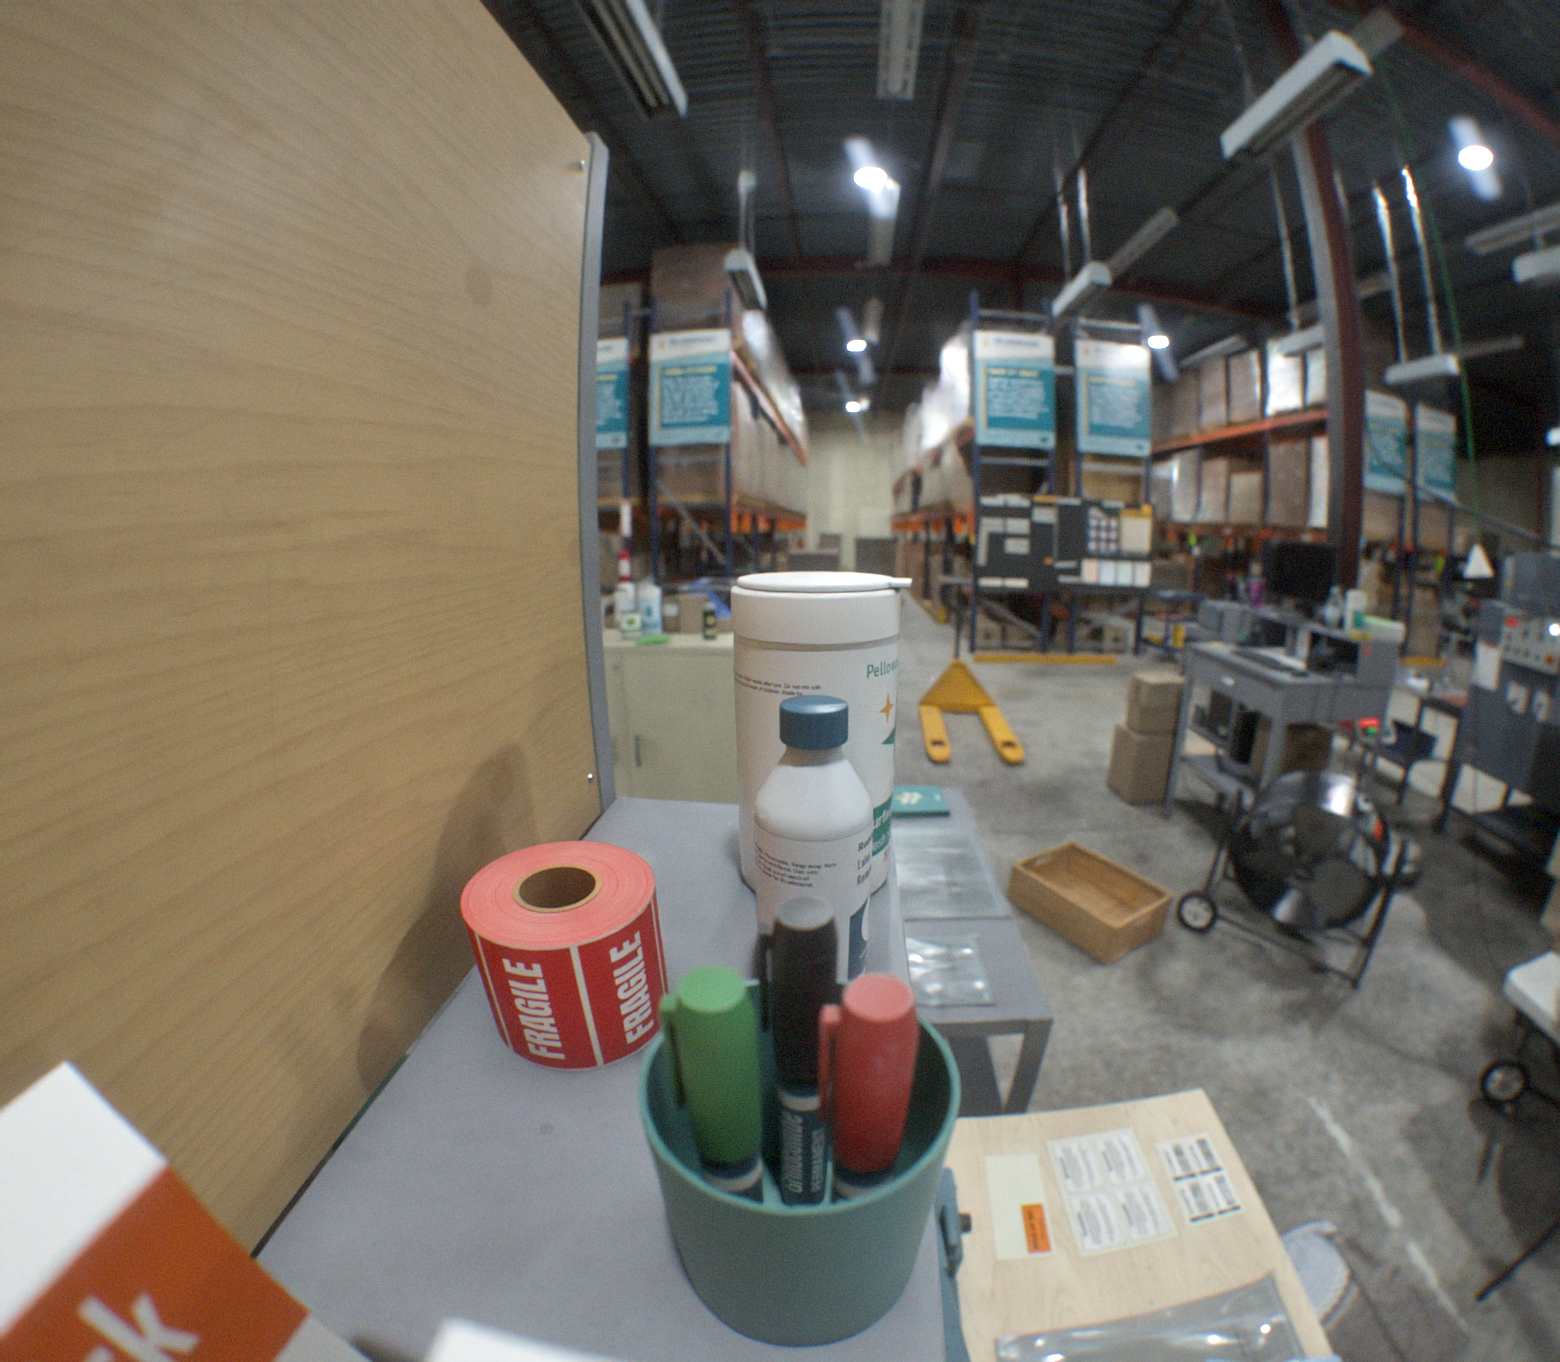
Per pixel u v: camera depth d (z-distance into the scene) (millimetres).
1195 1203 446
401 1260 131
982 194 6797
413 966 253
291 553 189
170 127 86
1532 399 7736
